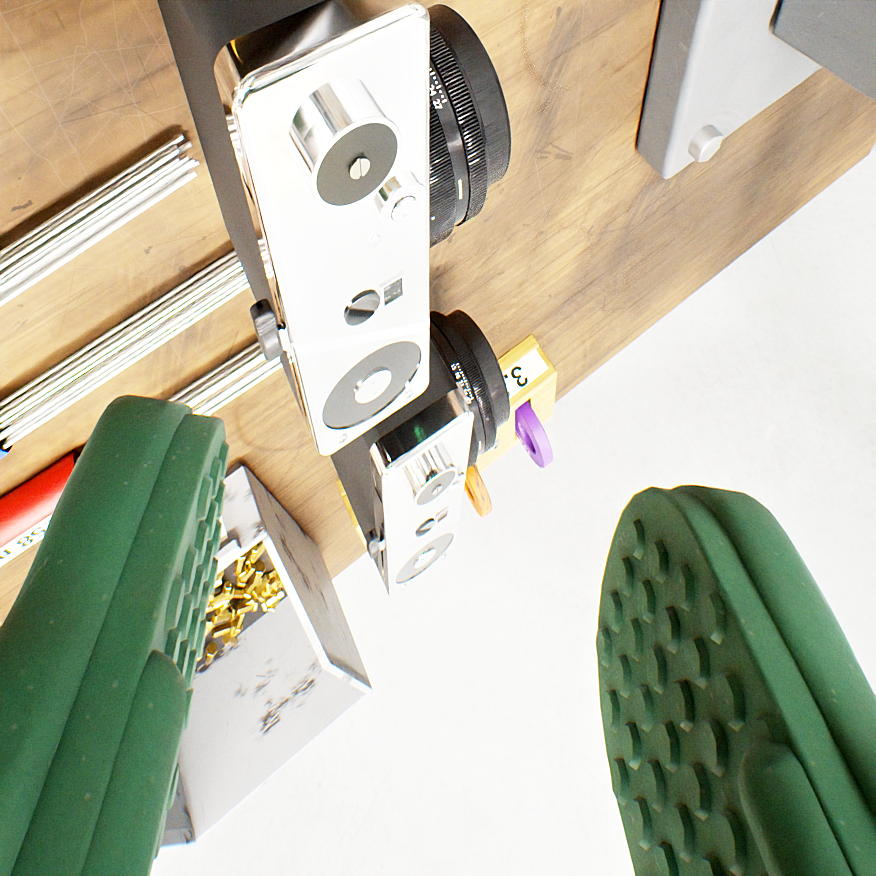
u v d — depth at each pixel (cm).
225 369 24.8
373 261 13.1
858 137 52.7
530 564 45.2
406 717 41.5
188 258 21.1
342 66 9.9
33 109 15.7
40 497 22.1
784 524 44.4
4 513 21.8
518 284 34.8
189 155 18.9
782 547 5.8
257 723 35.2
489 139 15.7
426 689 42.1
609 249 38.6
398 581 26.4
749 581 5.5
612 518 46.0
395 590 26.7
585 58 26.6
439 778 39.7
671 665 6.0
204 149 17.9
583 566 44.7
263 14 10.1
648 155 32.1
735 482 46.2
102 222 17.0
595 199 34.1
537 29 24.0
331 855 38.4
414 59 10.6
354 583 46.0
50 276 18.6
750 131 40.1
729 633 5.2
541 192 30.7
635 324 48.9
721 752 5.1
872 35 24.2
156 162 17.1
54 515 5.0
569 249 35.7
